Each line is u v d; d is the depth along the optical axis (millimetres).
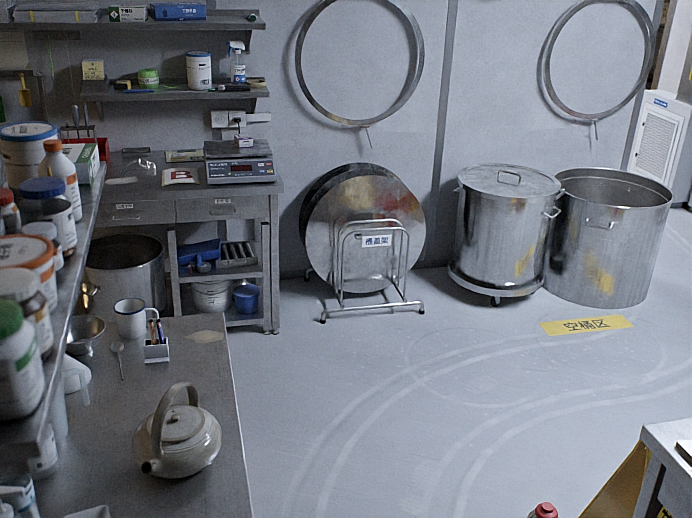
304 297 3785
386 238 3444
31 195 1190
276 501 2453
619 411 2983
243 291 3395
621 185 4083
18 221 1341
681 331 3604
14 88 3187
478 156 3909
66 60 3187
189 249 3400
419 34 3465
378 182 3532
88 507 1348
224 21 3088
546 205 3497
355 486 2532
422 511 2435
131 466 1453
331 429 2812
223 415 1613
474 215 3557
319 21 3377
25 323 874
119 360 1768
